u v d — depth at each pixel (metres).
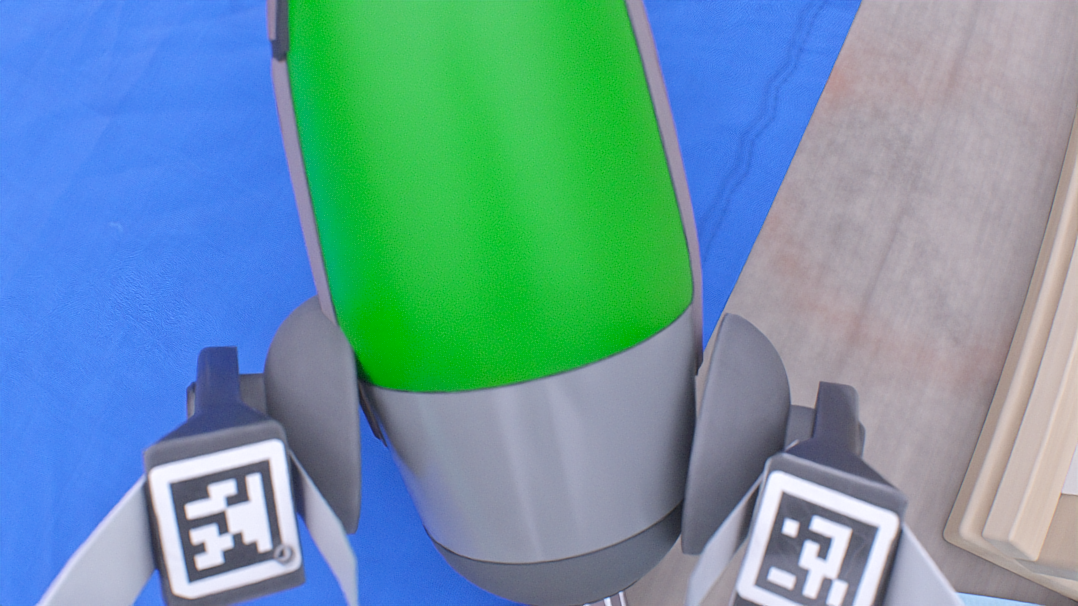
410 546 0.186
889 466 0.186
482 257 0.116
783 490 0.116
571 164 0.116
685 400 0.141
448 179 0.113
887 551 0.108
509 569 0.139
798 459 0.115
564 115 0.115
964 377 0.191
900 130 0.210
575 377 0.125
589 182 0.118
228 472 0.112
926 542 0.181
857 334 0.196
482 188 0.114
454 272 0.117
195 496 0.109
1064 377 0.165
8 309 0.207
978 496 0.172
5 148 0.222
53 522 0.191
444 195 0.114
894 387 0.192
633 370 0.129
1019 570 0.172
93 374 0.201
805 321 0.197
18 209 0.216
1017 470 0.163
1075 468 0.164
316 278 0.135
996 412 0.181
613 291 0.122
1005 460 0.173
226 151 0.217
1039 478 0.160
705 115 0.213
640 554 0.141
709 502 0.132
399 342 0.124
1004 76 0.214
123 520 0.100
